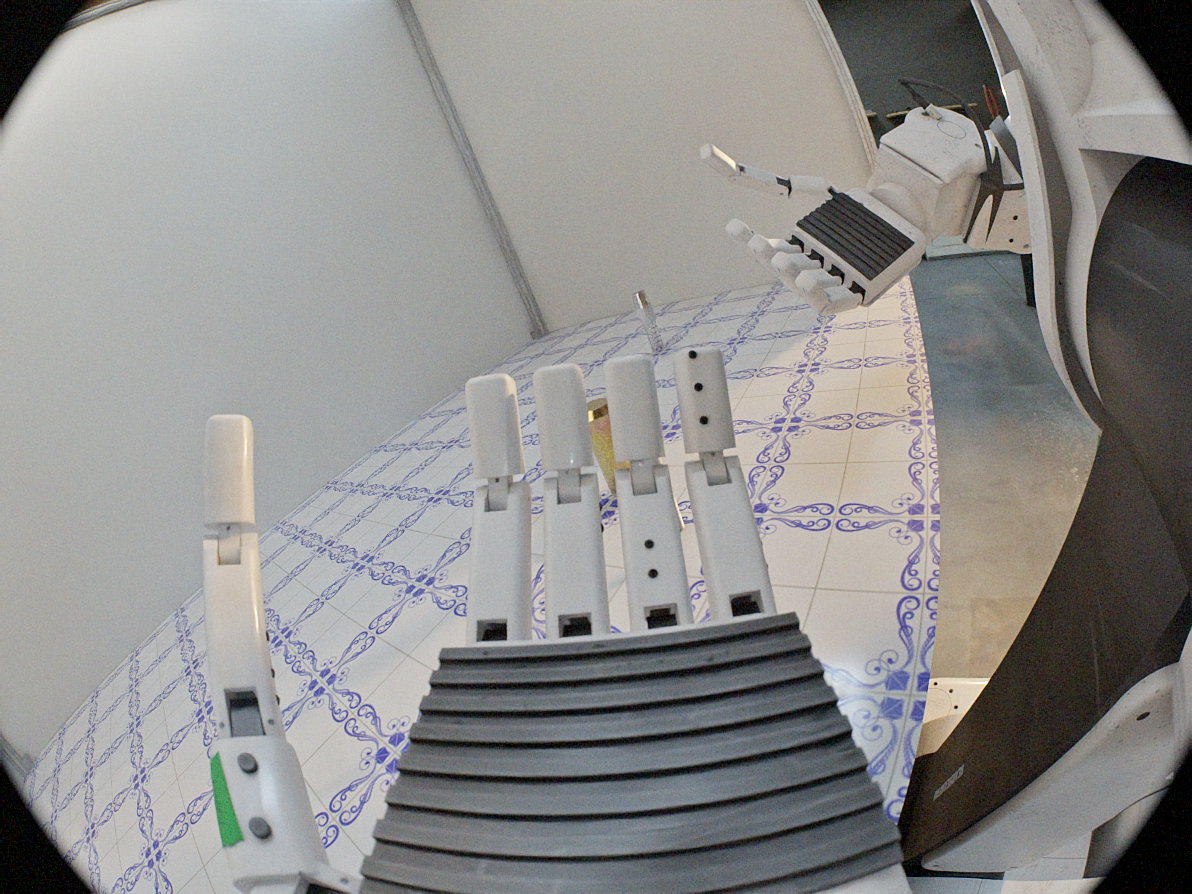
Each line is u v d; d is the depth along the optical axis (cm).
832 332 46.2
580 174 81.0
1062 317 14.2
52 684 26.5
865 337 42.0
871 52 276.7
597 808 5.3
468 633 10.8
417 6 71.4
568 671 8.1
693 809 5.2
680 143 68.6
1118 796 6.1
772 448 31.9
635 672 7.9
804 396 36.5
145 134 38.0
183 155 44.6
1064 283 12.2
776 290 69.2
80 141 28.4
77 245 33.2
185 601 47.7
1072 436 104.8
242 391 57.4
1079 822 8.0
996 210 25.3
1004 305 203.4
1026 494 100.3
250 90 51.0
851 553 20.9
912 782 26.4
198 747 21.6
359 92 68.2
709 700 7.1
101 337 38.8
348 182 69.4
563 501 13.0
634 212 80.3
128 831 13.1
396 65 73.6
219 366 54.3
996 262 267.7
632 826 5.1
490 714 7.3
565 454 13.0
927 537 19.2
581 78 69.1
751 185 32.1
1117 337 8.1
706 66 58.2
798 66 51.3
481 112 82.4
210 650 7.3
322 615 33.5
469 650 8.9
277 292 61.2
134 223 40.5
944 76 251.0
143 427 44.9
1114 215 7.4
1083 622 10.3
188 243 48.4
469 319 91.6
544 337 102.3
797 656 7.6
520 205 91.5
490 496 13.2
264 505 59.6
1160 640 5.1
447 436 63.7
